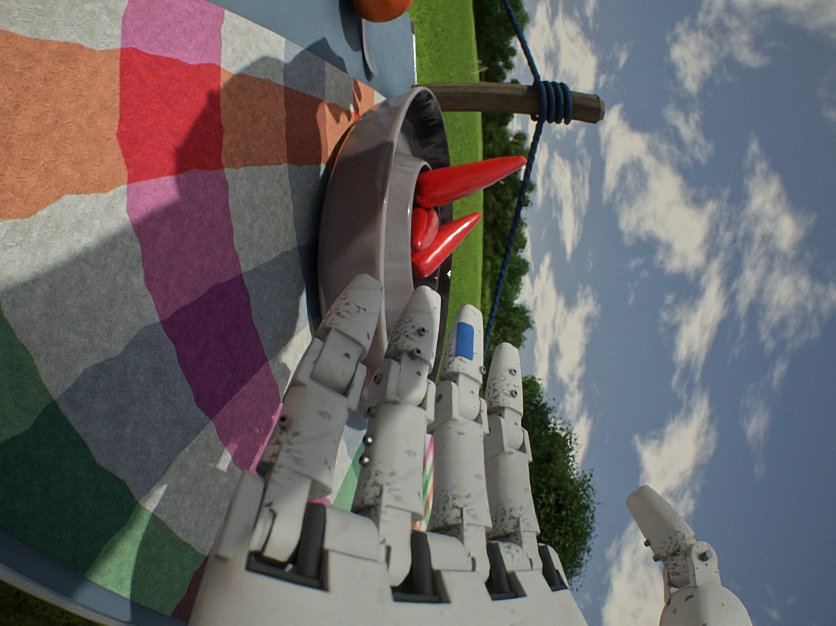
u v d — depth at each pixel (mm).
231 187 108
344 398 59
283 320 160
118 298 60
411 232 248
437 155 395
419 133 348
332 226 164
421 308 92
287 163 146
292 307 168
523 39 331
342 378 63
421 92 221
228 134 98
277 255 150
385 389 69
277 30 105
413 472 56
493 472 77
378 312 81
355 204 156
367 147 162
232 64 83
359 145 167
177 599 53
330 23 150
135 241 65
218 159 96
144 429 67
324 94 166
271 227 142
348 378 63
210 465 97
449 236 359
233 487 109
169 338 83
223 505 100
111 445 52
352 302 75
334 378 62
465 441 72
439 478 65
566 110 359
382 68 270
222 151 97
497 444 83
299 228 169
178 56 55
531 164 432
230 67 83
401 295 253
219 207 103
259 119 114
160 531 61
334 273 165
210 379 105
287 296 163
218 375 110
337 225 162
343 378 63
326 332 70
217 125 90
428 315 92
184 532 72
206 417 100
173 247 82
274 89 117
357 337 70
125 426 59
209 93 78
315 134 168
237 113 99
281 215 149
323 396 55
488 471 79
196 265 95
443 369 94
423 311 92
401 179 235
